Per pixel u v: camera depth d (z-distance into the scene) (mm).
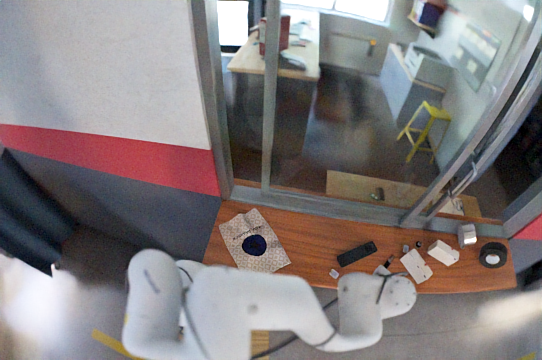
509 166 2508
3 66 487
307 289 315
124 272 1619
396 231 816
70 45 434
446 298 1491
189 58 450
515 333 1108
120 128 663
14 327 1070
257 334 743
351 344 291
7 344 932
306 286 320
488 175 2367
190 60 453
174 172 791
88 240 1750
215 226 821
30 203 1179
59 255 1458
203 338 227
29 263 1133
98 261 1645
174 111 574
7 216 954
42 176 1198
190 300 268
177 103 552
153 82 511
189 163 734
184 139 651
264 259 751
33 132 794
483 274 670
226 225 822
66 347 1133
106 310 1404
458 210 939
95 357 1150
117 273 1605
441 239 786
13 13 327
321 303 1555
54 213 1418
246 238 795
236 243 784
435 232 807
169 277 316
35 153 958
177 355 220
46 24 377
